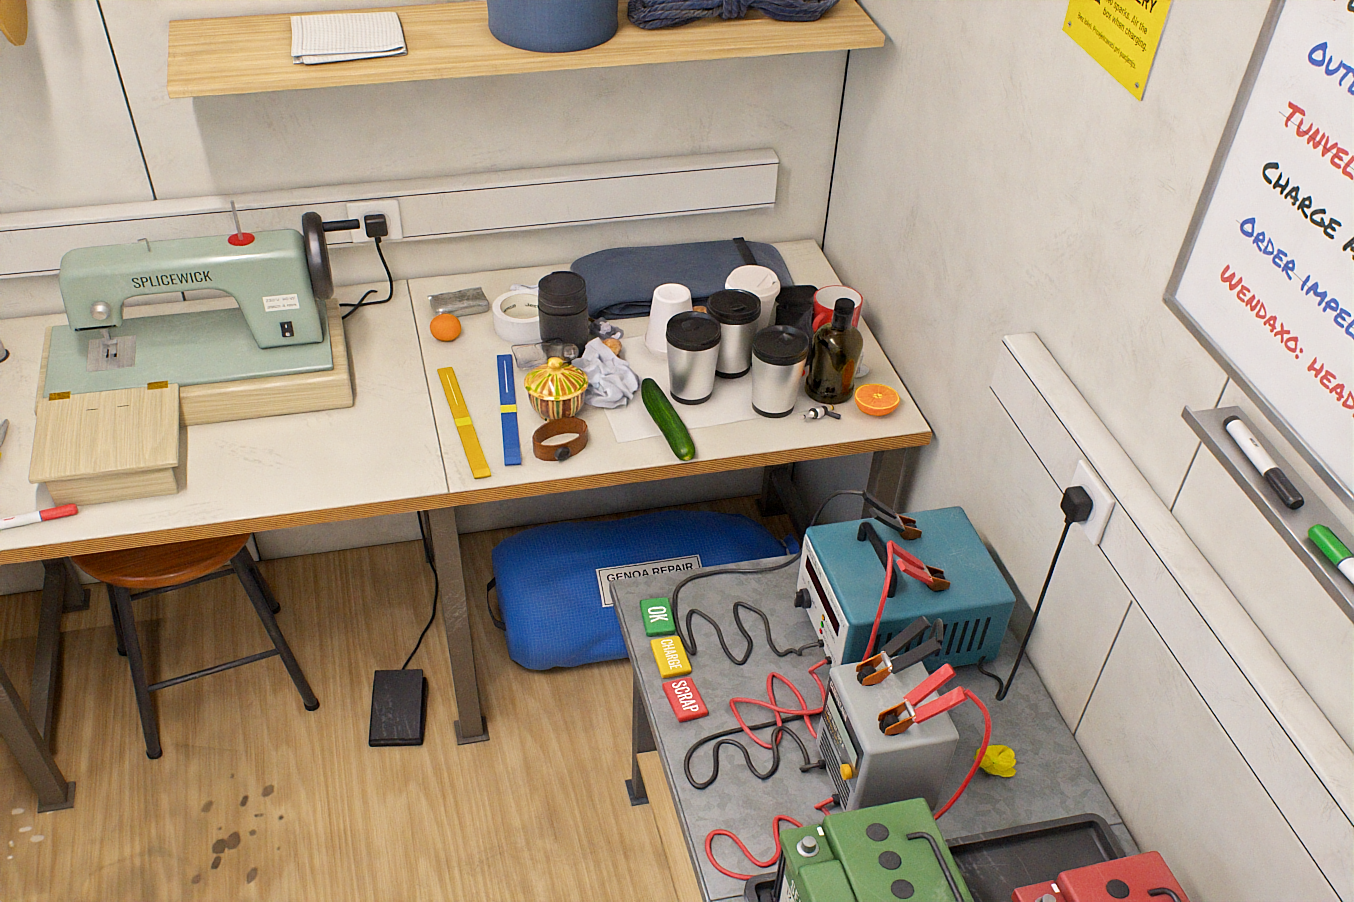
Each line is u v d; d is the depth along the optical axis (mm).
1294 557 1416
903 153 2246
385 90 2269
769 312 2394
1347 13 1210
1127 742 1826
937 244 2172
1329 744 1378
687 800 1867
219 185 2326
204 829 2493
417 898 2402
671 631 2082
